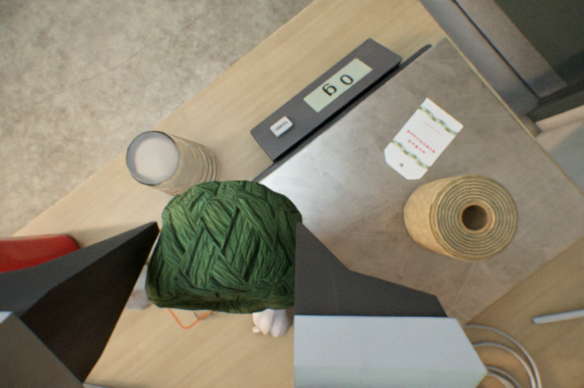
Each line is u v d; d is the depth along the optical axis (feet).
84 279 0.263
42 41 4.282
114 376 1.114
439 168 0.948
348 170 0.958
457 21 4.077
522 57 3.810
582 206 0.929
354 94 0.984
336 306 0.208
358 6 1.139
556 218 0.930
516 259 0.929
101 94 4.224
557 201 0.932
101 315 0.286
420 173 0.947
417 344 0.173
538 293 1.074
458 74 0.958
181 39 4.217
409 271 0.938
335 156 0.961
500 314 1.076
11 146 4.236
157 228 0.398
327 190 0.957
